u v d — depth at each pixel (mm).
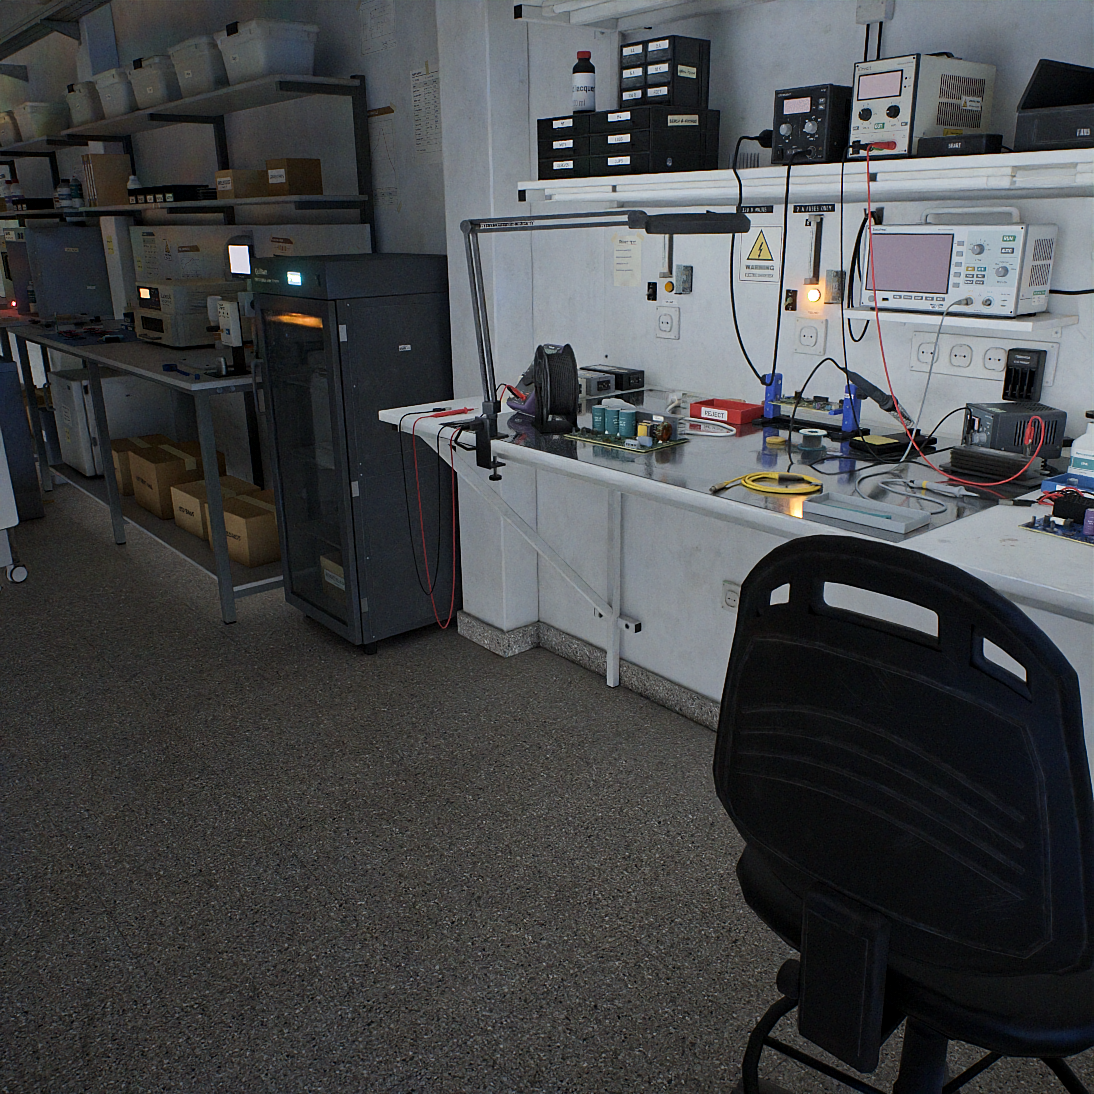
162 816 2484
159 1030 1826
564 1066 1735
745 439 2002
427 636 3528
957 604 850
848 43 2096
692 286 2486
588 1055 1757
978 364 1951
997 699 856
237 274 3765
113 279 5702
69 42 5855
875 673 913
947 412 2034
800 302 2251
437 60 3189
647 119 2383
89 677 3251
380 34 3399
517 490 3219
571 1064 1739
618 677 3119
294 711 3005
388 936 2056
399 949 2019
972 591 837
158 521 4448
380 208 3635
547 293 3019
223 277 4619
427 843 2360
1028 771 858
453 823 2437
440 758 2731
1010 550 1333
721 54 2348
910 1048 1299
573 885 2204
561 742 2804
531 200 2474
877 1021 1024
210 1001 1892
